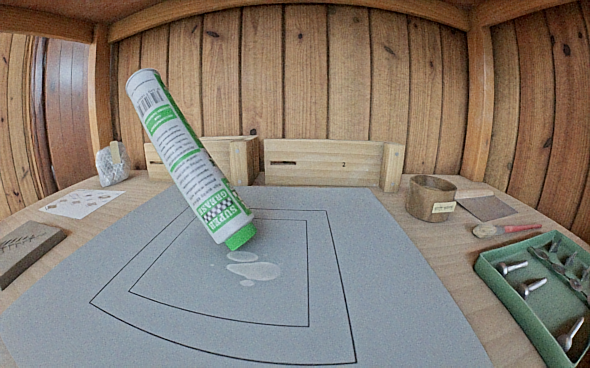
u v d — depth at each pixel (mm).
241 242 179
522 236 178
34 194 666
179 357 83
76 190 376
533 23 164
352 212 277
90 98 446
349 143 406
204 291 141
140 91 185
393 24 421
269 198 329
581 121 111
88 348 63
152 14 411
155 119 182
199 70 499
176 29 461
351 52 458
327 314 123
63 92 766
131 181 461
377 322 111
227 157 433
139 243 192
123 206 316
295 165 428
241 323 116
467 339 75
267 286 152
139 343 84
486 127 391
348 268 170
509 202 293
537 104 235
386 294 135
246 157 396
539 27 151
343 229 235
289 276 163
